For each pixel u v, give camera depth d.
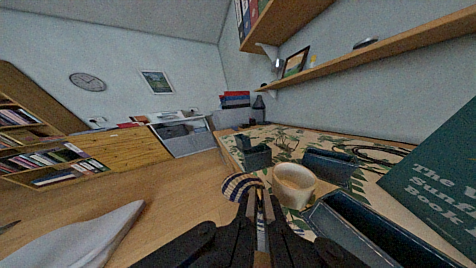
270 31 0.528
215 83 1.732
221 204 0.749
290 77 0.519
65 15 0.885
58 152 1.096
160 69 1.342
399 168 0.177
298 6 0.405
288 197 0.166
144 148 1.334
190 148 1.615
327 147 0.400
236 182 0.093
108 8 0.867
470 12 0.176
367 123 0.456
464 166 0.117
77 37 0.977
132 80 1.268
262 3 0.414
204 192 0.876
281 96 0.832
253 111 1.070
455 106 0.288
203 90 1.693
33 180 1.082
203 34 1.279
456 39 0.257
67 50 0.982
